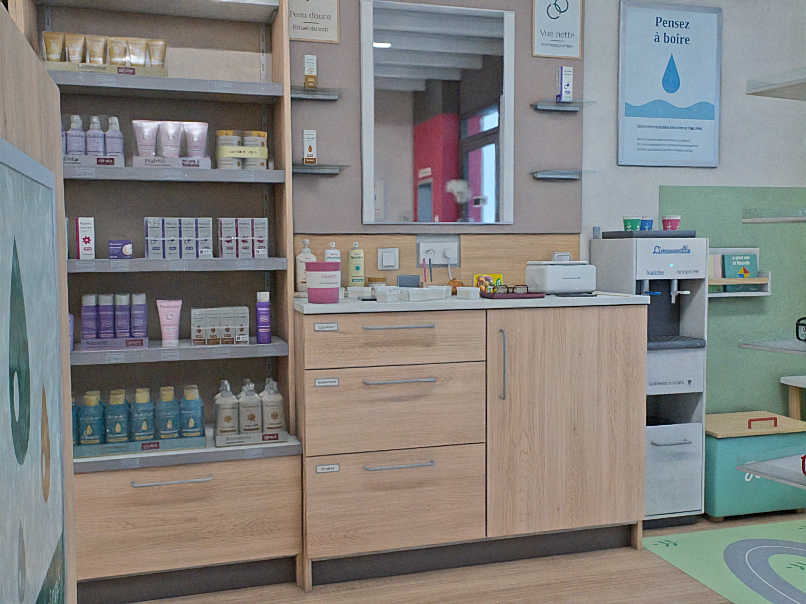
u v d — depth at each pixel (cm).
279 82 264.0
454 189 301.5
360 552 255.1
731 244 342.2
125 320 249.5
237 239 257.0
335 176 289.6
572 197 317.0
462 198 302.8
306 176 286.6
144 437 241.1
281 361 277.4
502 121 305.3
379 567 261.3
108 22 264.4
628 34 320.2
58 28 260.3
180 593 248.7
